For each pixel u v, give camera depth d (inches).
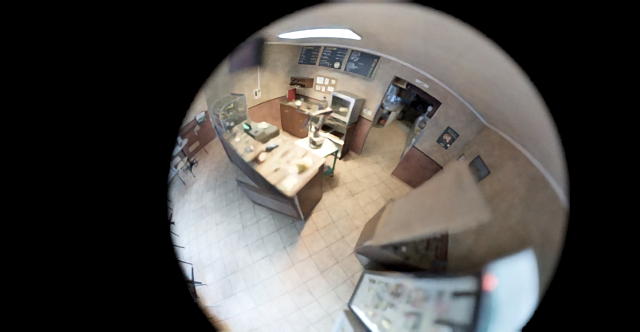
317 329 38.14
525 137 14.76
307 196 56.48
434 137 75.85
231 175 58.17
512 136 24.87
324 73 61.27
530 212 15.68
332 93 60.35
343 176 99.11
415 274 25.98
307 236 65.70
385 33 14.99
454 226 18.23
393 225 36.33
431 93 53.66
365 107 78.11
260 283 39.82
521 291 3.96
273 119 79.82
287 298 42.48
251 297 32.49
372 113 80.31
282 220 63.83
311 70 59.59
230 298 24.12
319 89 73.23
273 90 57.19
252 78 32.60
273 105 68.80
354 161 113.36
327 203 81.82
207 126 38.84
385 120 168.85
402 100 224.58
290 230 63.14
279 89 61.62
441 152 81.69
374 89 64.99
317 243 65.98
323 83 68.29
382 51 37.20
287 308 39.16
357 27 13.76
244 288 33.00
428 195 30.37
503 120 22.68
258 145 34.94
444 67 22.60
